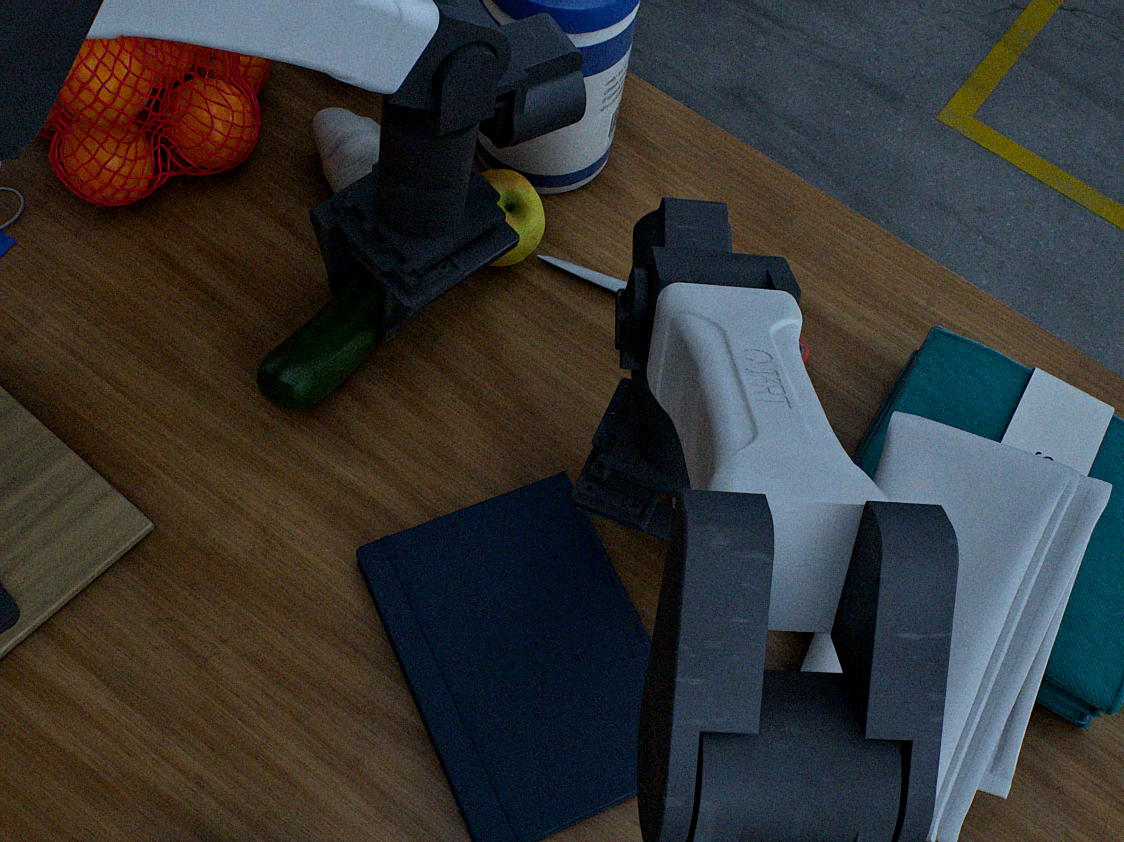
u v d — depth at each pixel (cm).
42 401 82.5
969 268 209.0
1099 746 80.4
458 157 72.6
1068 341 204.3
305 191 93.4
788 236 97.3
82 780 71.5
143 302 87.1
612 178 97.8
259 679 75.6
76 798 71.0
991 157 221.9
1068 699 78.3
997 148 223.0
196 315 87.1
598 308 91.7
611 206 96.4
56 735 72.5
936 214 213.8
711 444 46.2
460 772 72.6
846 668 42.2
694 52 224.9
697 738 39.3
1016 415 84.4
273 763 73.3
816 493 41.8
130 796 71.4
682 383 53.3
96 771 71.8
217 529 79.8
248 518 80.4
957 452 73.5
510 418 86.4
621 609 78.7
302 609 78.0
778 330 53.5
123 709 73.7
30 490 78.3
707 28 228.3
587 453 85.8
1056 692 78.4
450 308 90.1
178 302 87.4
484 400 86.8
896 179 216.5
